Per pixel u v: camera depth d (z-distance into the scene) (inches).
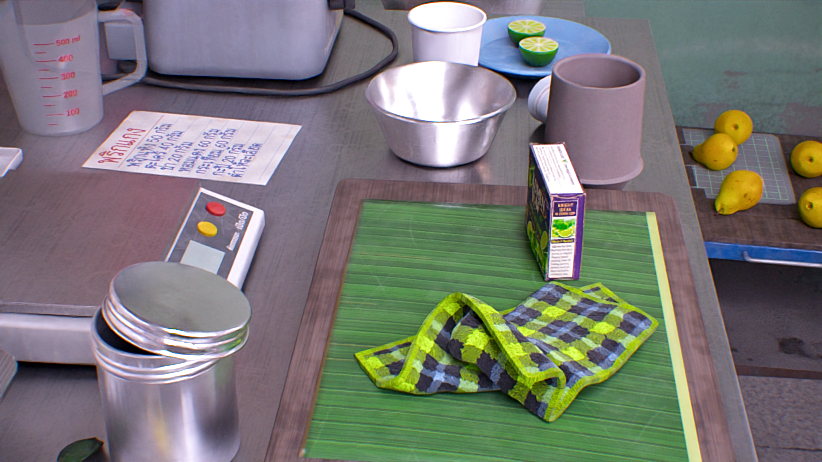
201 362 27.60
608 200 39.09
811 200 84.11
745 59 100.79
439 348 30.83
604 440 28.84
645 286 34.66
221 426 28.92
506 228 37.47
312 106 48.02
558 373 28.89
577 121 39.76
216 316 27.93
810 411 82.55
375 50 53.16
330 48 51.51
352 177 42.84
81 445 30.23
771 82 101.63
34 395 32.05
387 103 45.19
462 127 41.80
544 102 45.27
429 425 29.25
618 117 39.58
